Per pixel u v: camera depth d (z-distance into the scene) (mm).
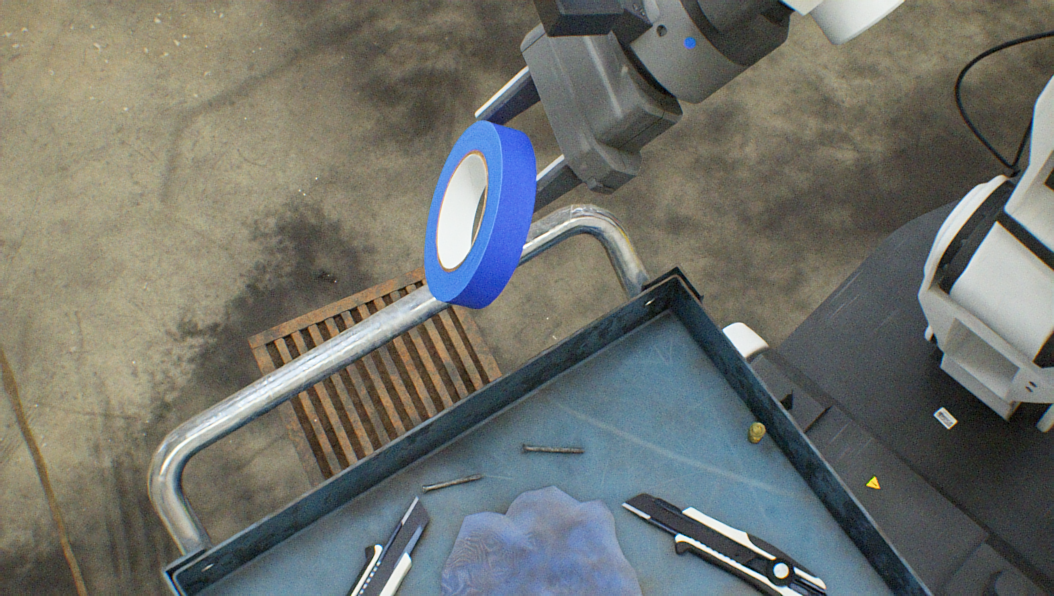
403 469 1230
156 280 2239
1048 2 2483
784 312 2225
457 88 2396
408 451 1209
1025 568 1847
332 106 2379
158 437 2128
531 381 1245
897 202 2311
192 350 2189
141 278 2240
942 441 1952
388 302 2233
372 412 2148
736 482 1228
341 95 2388
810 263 2262
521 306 2225
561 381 1267
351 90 2392
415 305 1189
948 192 2319
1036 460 1941
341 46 2430
